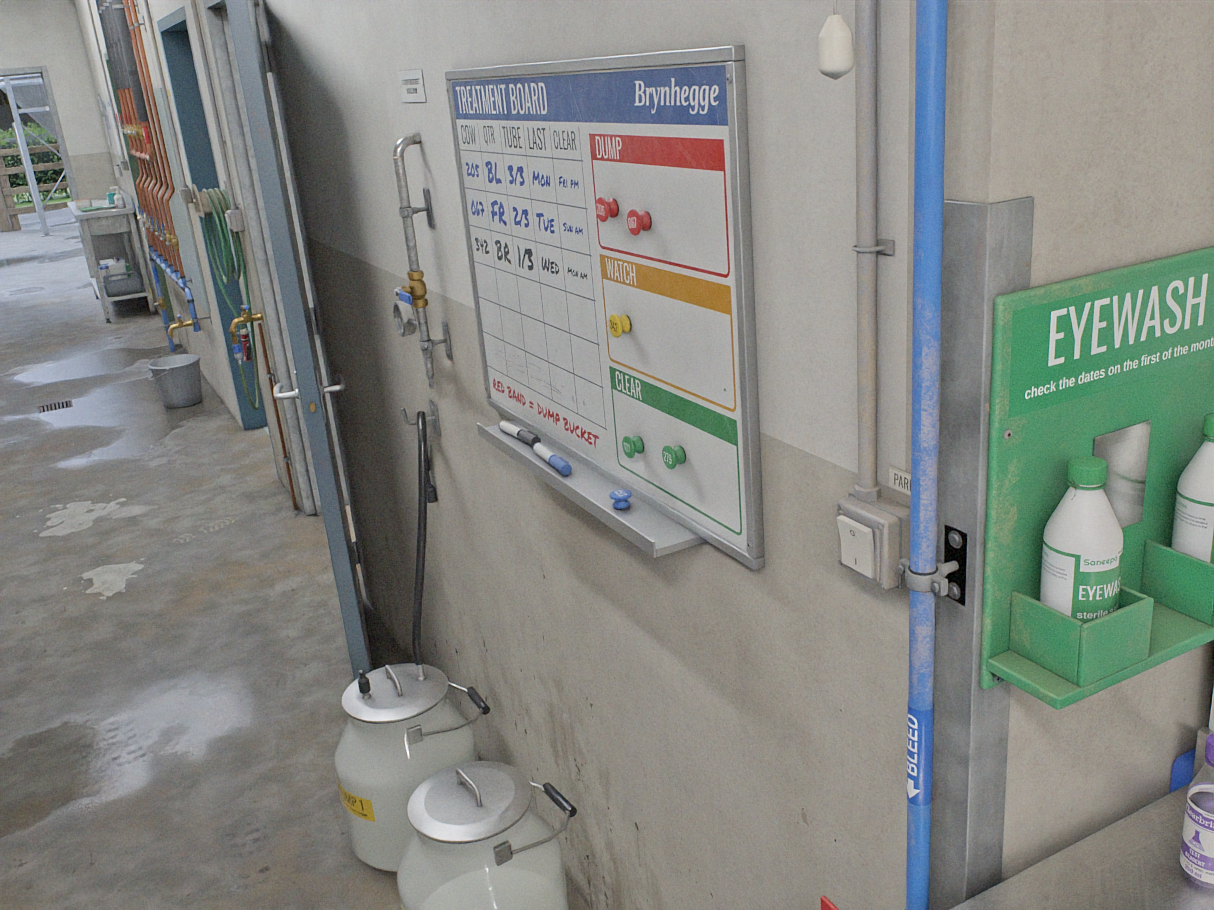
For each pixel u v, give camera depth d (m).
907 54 0.978
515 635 2.423
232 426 6.060
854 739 1.310
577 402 1.786
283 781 2.934
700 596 1.583
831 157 1.102
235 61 4.102
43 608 4.071
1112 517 1.005
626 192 1.474
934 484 1.012
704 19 1.243
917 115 0.906
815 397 1.221
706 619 1.583
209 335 6.384
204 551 4.447
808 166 1.138
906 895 1.188
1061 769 1.207
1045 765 1.192
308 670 3.477
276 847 2.683
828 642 1.312
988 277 0.952
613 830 2.146
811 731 1.394
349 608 2.879
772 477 1.338
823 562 1.282
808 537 1.298
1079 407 1.041
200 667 3.554
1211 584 1.085
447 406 2.480
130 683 3.495
